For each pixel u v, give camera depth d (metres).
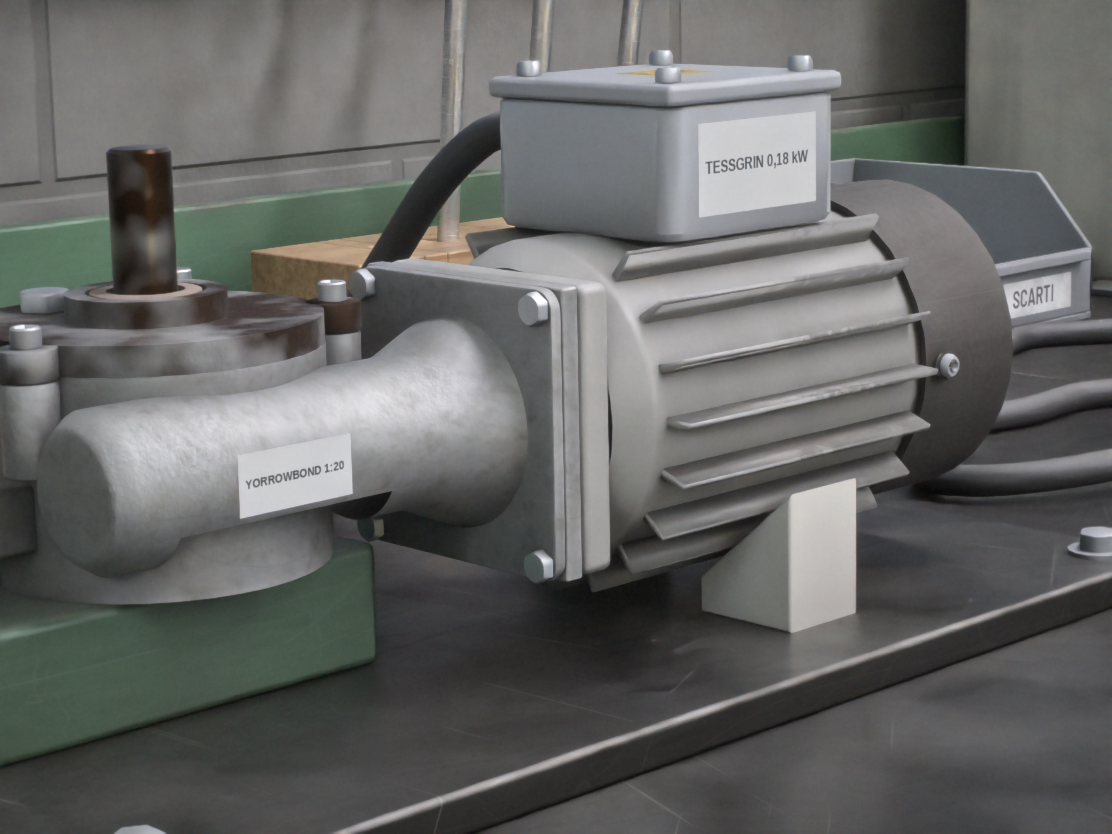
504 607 0.771
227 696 0.680
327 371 0.673
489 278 0.699
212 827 0.591
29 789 0.619
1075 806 0.628
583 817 0.627
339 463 0.656
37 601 0.655
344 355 0.700
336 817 0.596
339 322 0.697
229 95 1.186
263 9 1.194
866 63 1.503
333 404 0.660
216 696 0.677
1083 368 1.204
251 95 1.195
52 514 0.634
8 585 0.664
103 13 1.133
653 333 0.703
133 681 0.658
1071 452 1.024
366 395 0.668
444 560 0.828
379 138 1.252
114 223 0.673
